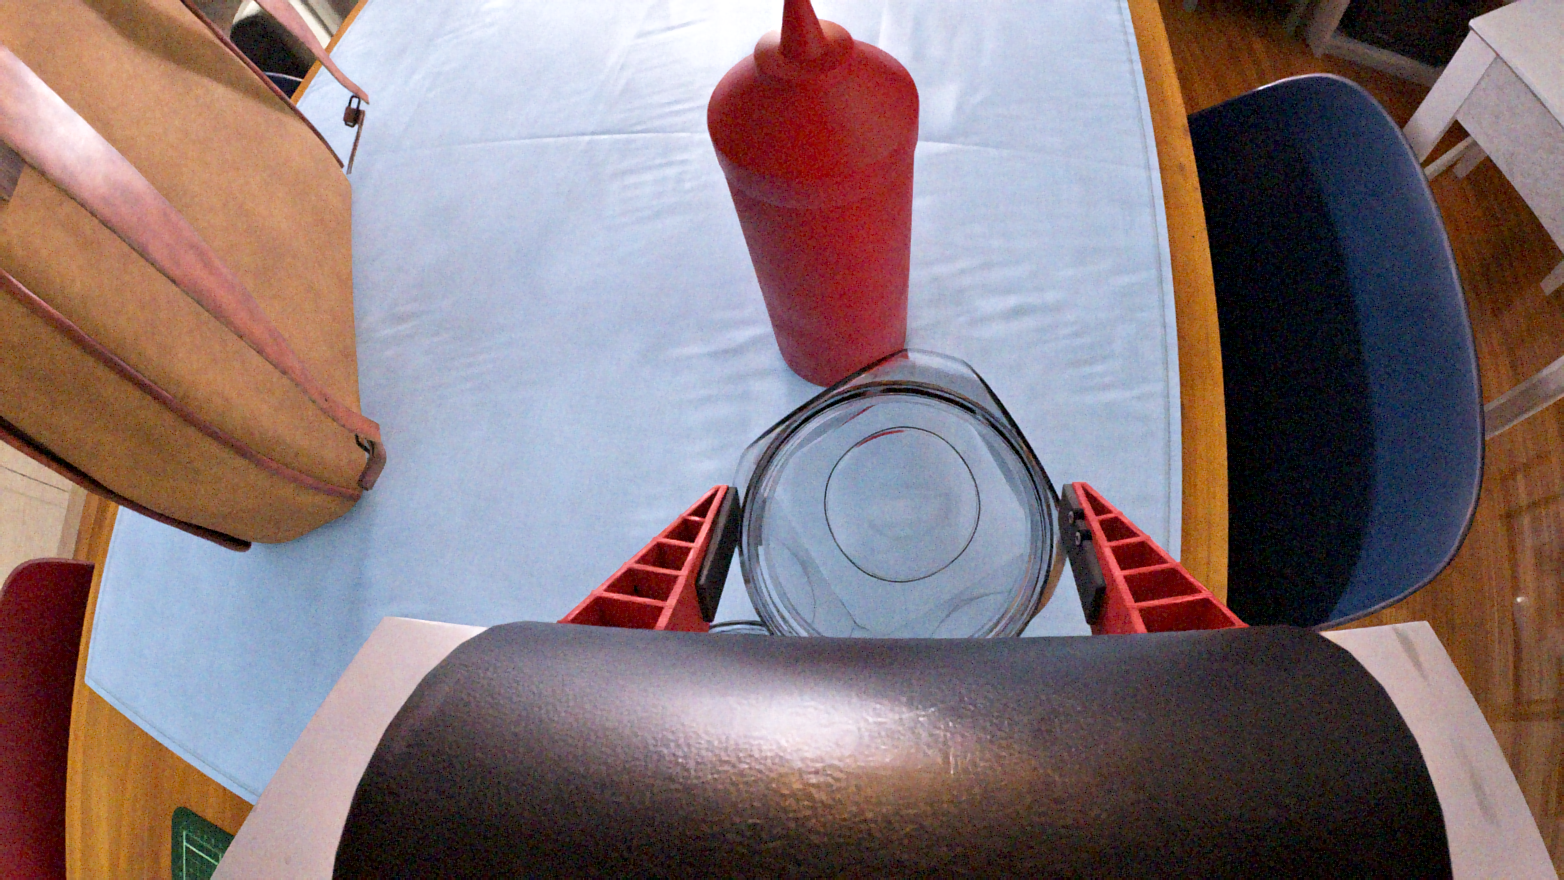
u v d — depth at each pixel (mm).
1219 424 358
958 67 464
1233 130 520
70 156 166
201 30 311
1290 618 378
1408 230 369
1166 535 343
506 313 447
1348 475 418
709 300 426
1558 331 1015
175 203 277
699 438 398
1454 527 291
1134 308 386
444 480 414
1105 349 381
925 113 453
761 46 211
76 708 410
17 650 448
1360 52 1264
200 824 360
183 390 265
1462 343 316
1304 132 457
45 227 180
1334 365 456
